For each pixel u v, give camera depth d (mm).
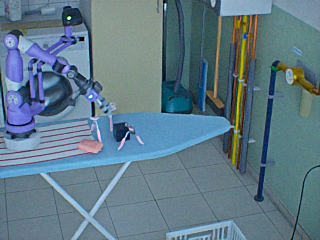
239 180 3587
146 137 2264
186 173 3656
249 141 3525
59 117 3799
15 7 3779
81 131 2299
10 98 2076
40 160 2081
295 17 2846
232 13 3033
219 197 3410
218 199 3390
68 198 2313
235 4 3014
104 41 3759
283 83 3068
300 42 2829
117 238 3036
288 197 3160
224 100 3975
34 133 2178
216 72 3909
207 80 4274
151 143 2219
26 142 2132
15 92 2066
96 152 2129
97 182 3540
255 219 3209
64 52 3652
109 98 3961
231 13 3031
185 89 4368
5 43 1985
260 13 3083
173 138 2260
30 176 3585
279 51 3069
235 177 3619
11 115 2102
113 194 3422
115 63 3854
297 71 2748
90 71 3982
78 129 2315
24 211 3238
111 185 2418
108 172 3651
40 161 2075
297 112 2950
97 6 3636
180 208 3301
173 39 4512
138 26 3781
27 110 2136
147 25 3796
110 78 3894
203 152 3909
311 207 2907
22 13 4057
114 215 3227
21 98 2075
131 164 3747
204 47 4253
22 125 2118
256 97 3439
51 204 3310
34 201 3333
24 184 3499
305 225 2991
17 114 2095
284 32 2984
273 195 3335
